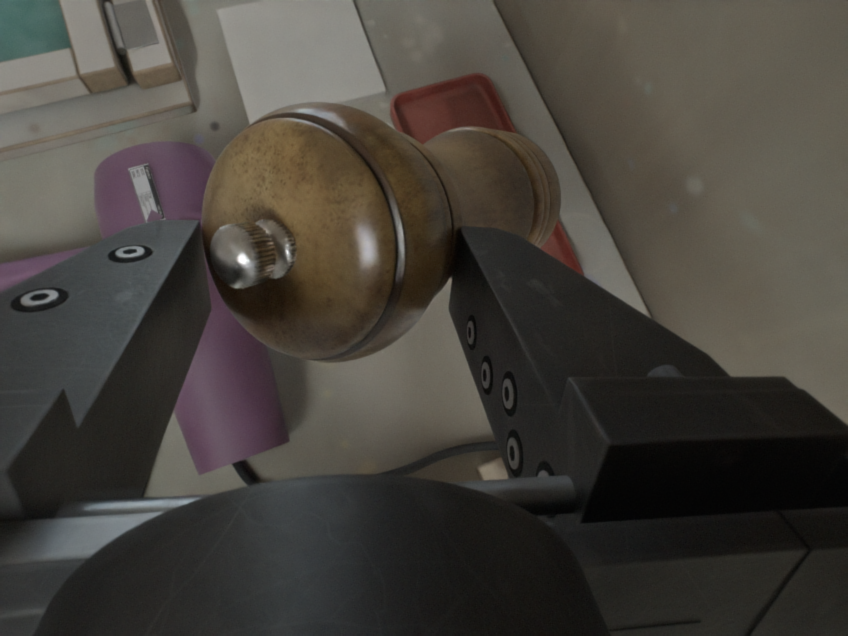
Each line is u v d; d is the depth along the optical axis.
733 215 0.292
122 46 0.371
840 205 0.235
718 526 0.060
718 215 0.302
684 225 0.330
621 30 0.327
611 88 0.353
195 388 0.286
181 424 0.294
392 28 0.436
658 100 0.317
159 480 0.328
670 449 0.064
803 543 0.059
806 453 0.068
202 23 0.422
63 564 0.050
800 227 0.256
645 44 0.312
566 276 0.116
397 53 0.430
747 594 0.062
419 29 0.438
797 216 0.256
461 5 0.448
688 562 0.057
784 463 0.068
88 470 0.069
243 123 0.401
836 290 0.249
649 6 0.300
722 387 0.074
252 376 0.298
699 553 0.057
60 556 0.052
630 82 0.334
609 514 0.069
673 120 0.311
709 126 0.287
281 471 0.336
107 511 0.062
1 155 0.370
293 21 0.419
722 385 0.074
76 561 0.051
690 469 0.066
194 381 0.286
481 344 0.115
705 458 0.065
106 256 0.107
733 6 0.252
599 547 0.056
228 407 0.287
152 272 0.102
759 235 0.280
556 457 0.076
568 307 0.104
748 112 0.262
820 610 0.066
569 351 0.090
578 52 0.374
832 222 0.241
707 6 0.265
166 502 0.063
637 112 0.337
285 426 0.314
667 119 0.315
